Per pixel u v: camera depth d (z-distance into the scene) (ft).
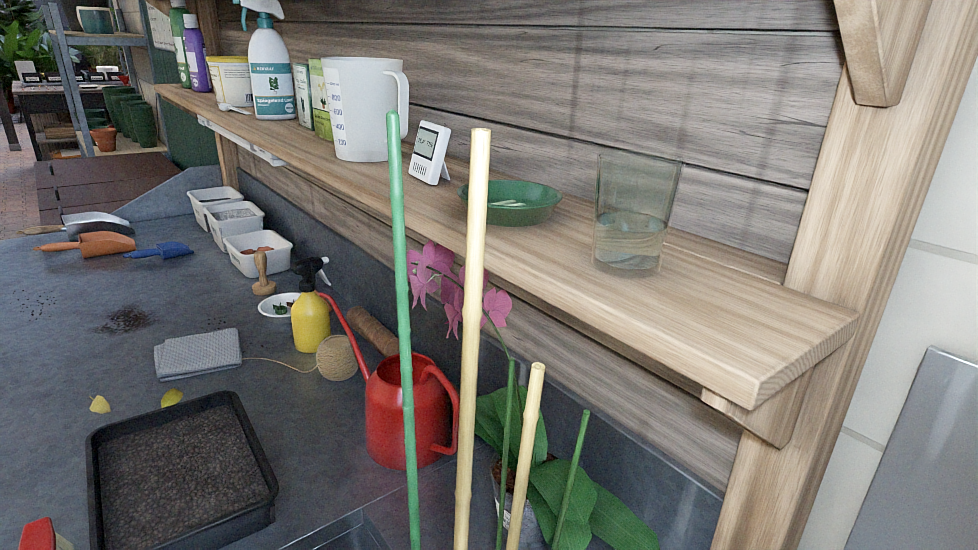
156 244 5.397
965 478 1.531
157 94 9.839
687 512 2.210
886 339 1.644
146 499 2.513
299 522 2.570
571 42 2.201
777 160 1.675
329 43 3.942
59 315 4.277
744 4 1.649
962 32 1.163
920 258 1.532
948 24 1.168
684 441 2.203
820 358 1.323
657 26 1.891
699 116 1.842
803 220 1.490
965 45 1.206
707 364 1.198
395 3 3.147
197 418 3.038
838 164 1.392
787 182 1.666
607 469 2.533
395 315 3.976
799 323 1.352
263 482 2.625
